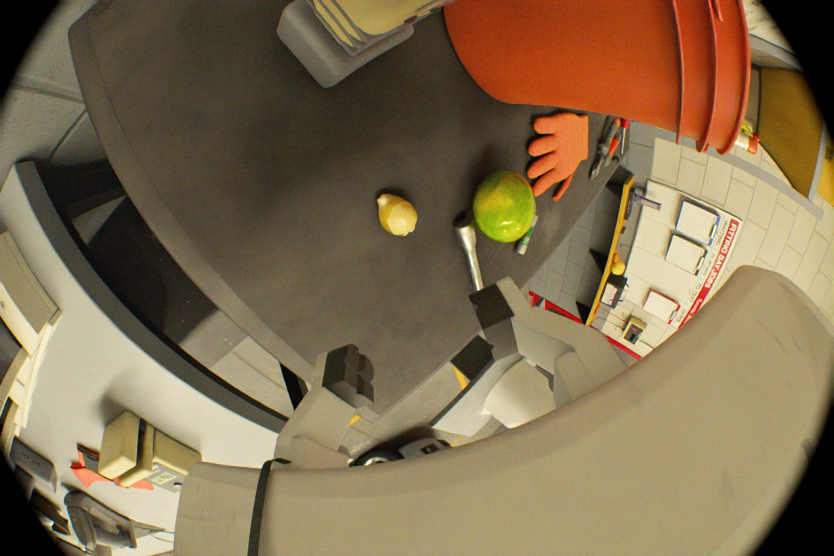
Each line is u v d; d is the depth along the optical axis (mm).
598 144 377
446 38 138
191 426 211
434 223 211
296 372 194
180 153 86
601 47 68
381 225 182
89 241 356
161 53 50
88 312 101
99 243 388
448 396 2758
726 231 691
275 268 148
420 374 299
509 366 505
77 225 215
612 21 51
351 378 75
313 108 120
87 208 144
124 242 461
